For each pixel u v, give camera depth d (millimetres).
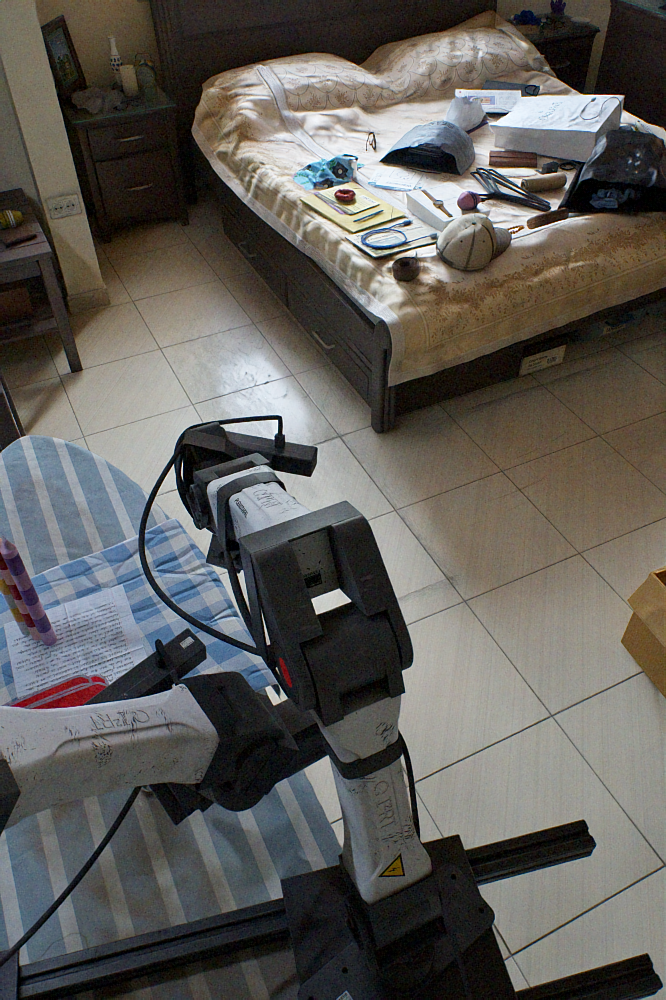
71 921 824
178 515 2490
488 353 2644
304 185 3035
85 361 3093
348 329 2767
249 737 619
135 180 3631
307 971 755
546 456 2656
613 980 755
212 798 682
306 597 557
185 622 1091
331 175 3053
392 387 2613
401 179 3055
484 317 2523
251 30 3670
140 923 821
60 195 3022
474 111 3353
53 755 505
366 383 2757
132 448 2721
